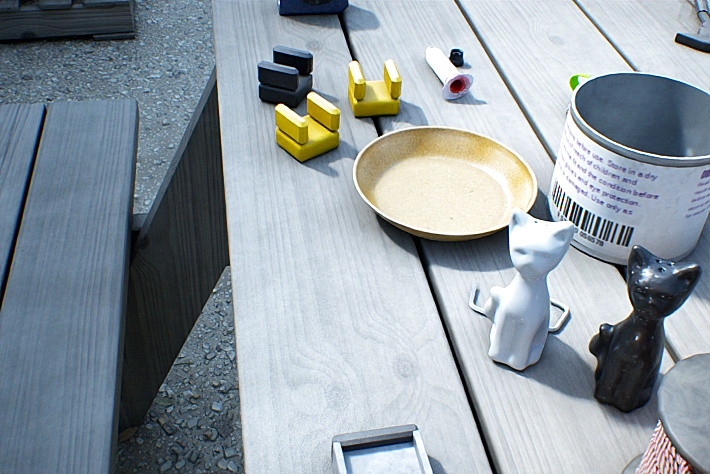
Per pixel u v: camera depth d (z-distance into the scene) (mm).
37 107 1315
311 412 493
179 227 1117
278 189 665
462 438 484
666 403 397
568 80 830
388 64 756
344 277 587
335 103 774
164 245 1132
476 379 520
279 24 898
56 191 1148
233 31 880
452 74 785
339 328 548
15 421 846
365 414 494
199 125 1019
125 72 2286
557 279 597
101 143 1245
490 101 791
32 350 921
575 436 489
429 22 920
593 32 919
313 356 528
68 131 1266
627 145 679
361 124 747
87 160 1209
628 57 879
